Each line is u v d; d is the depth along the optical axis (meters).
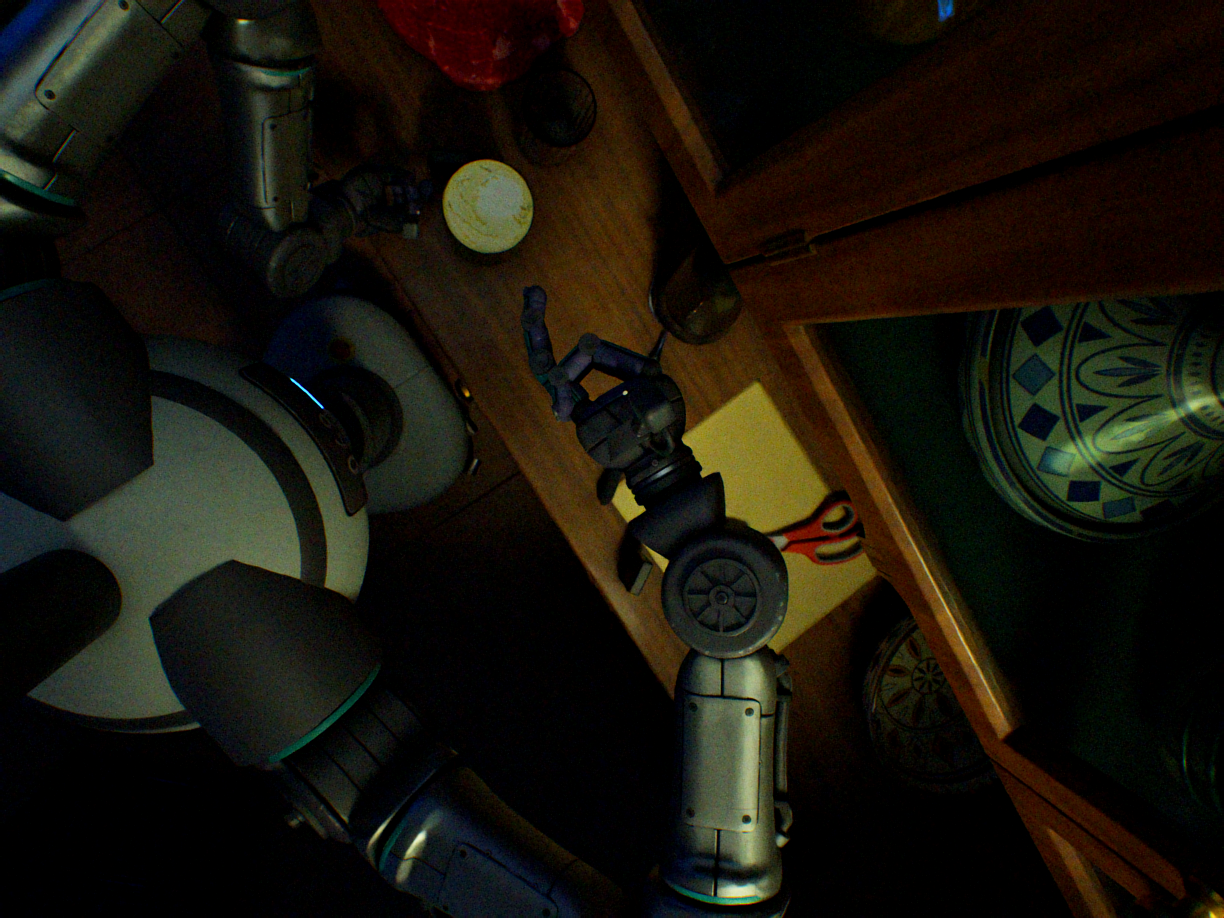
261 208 0.541
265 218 0.547
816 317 0.384
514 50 0.741
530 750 1.831
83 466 0.405
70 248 1.486
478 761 1.812
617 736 1.866
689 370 0.843
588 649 1.815
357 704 0.491
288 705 0.446
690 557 0.369
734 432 0.864
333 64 0.731
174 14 0.410
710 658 0.376
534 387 0.816
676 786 0.390
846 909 1.234
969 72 0.210
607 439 0.390
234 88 0.480
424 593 1.722
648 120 0.427
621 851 1.920
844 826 0.978
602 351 0.394
